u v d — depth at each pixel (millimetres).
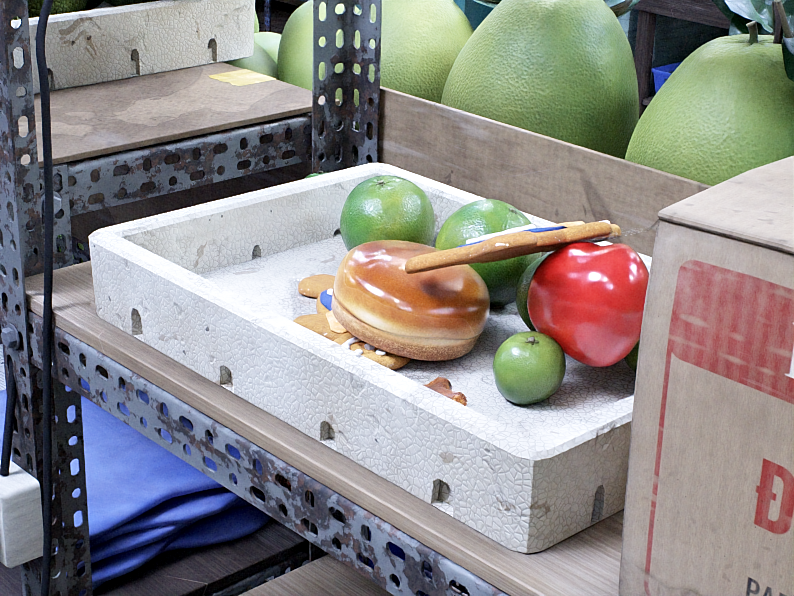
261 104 1294
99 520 1357
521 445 745
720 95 1050
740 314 621
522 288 960
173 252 1049
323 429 866
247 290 1046
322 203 1134
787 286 600
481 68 1193
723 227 618
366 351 931
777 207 641
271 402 894
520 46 1175
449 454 780
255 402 907
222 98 1308
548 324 882
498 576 750
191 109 1272
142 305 977
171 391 945
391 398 804
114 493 1405
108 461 1464
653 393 667
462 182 1194
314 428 867
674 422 662
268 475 880
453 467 781
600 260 863
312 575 1385
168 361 965
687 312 641
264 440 879
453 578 773
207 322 923
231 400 915
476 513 777
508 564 753
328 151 1267
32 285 1078
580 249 884
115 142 1175
